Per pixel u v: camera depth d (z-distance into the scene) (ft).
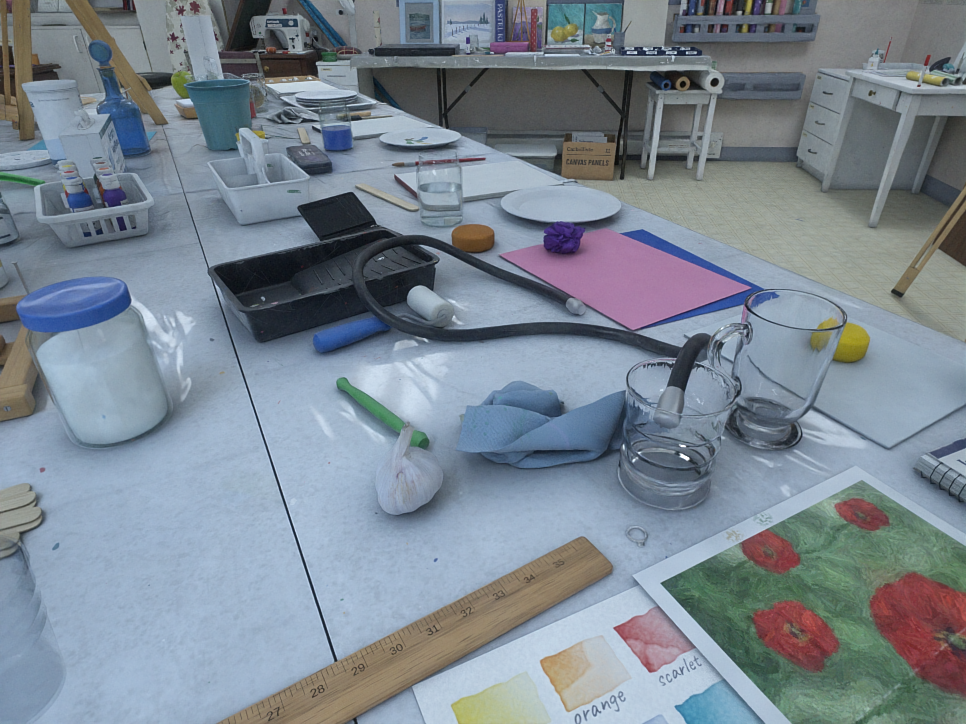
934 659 1.235
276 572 1.445
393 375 2.184
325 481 1.713
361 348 2.351
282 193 3.605
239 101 5.191
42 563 1.475
